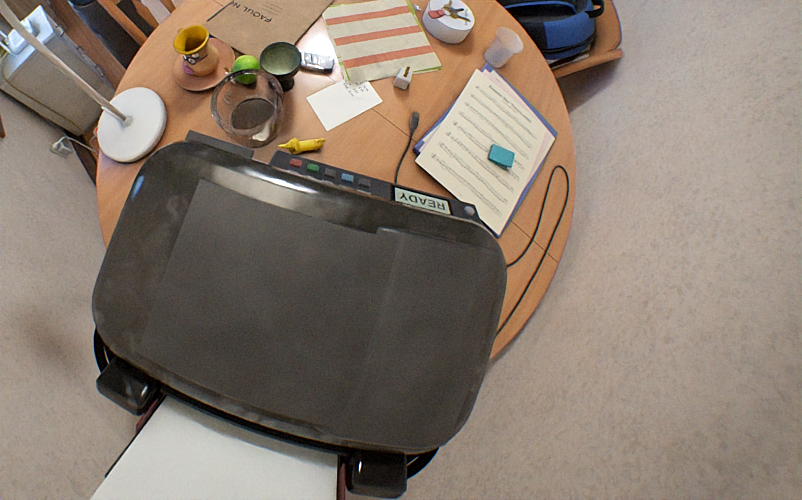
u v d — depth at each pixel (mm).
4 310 295
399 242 235
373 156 489
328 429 166
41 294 406
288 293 221
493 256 225
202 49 503
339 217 258
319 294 220
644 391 110
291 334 205
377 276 224
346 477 158
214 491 129
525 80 542
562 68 646
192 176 279
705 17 226
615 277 248
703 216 151
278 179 277
